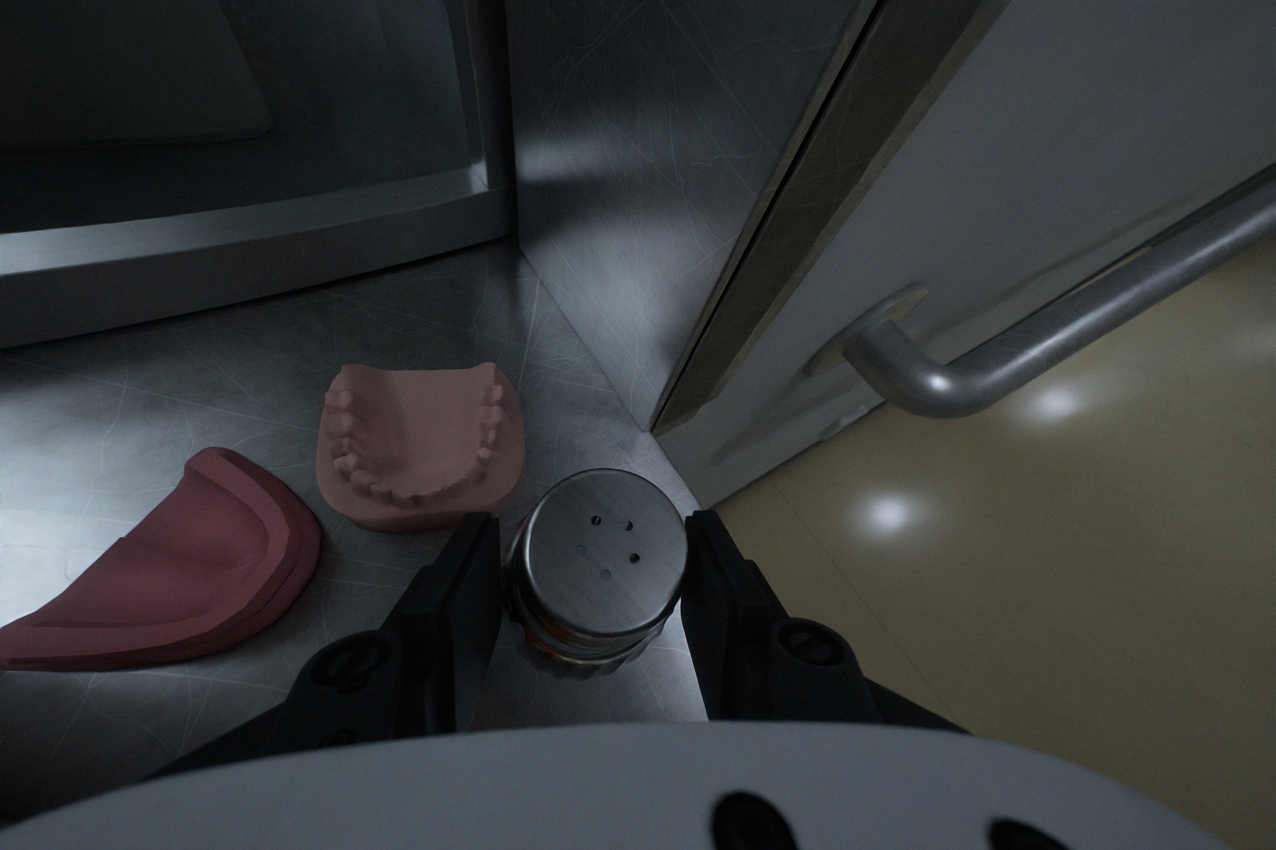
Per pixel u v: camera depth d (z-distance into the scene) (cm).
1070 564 135.5
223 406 19.3
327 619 16.9
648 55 12.0
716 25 10.1
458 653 8.3
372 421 17.8
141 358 19.6
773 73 9.5
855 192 13.0
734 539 121.3
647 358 18.4
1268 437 166.2
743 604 8.0
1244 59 26.3
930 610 122.8
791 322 21.6
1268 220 40.0
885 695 7.4
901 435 144.8
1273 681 131.1
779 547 122.6
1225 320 187.9
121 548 16.7
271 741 5.9
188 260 18.8
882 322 30.1
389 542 18.2
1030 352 31.0
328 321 21.6
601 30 13.0
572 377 22.6
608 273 18.2
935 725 7.0
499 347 22.6
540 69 16.3
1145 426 161.2
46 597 16.2
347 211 20.6
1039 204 29.1
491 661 17.1
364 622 17.0
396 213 21.2
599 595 9.2
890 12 8.4
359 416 17.3
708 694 9.5
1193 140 38.3
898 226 18.8
